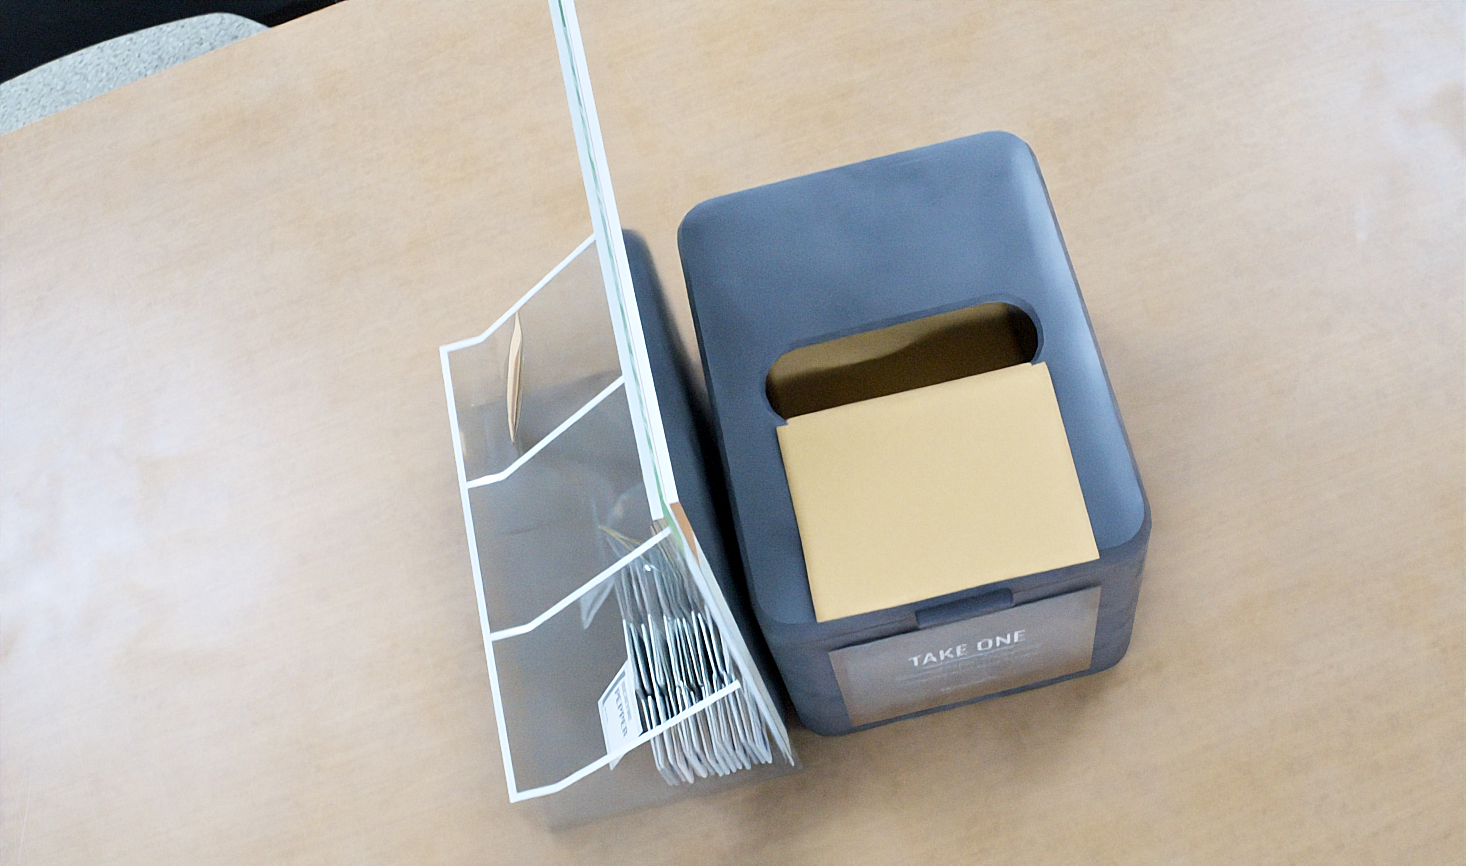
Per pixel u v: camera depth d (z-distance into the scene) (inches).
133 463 33.65
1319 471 29.82
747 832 28.72
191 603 32.12
